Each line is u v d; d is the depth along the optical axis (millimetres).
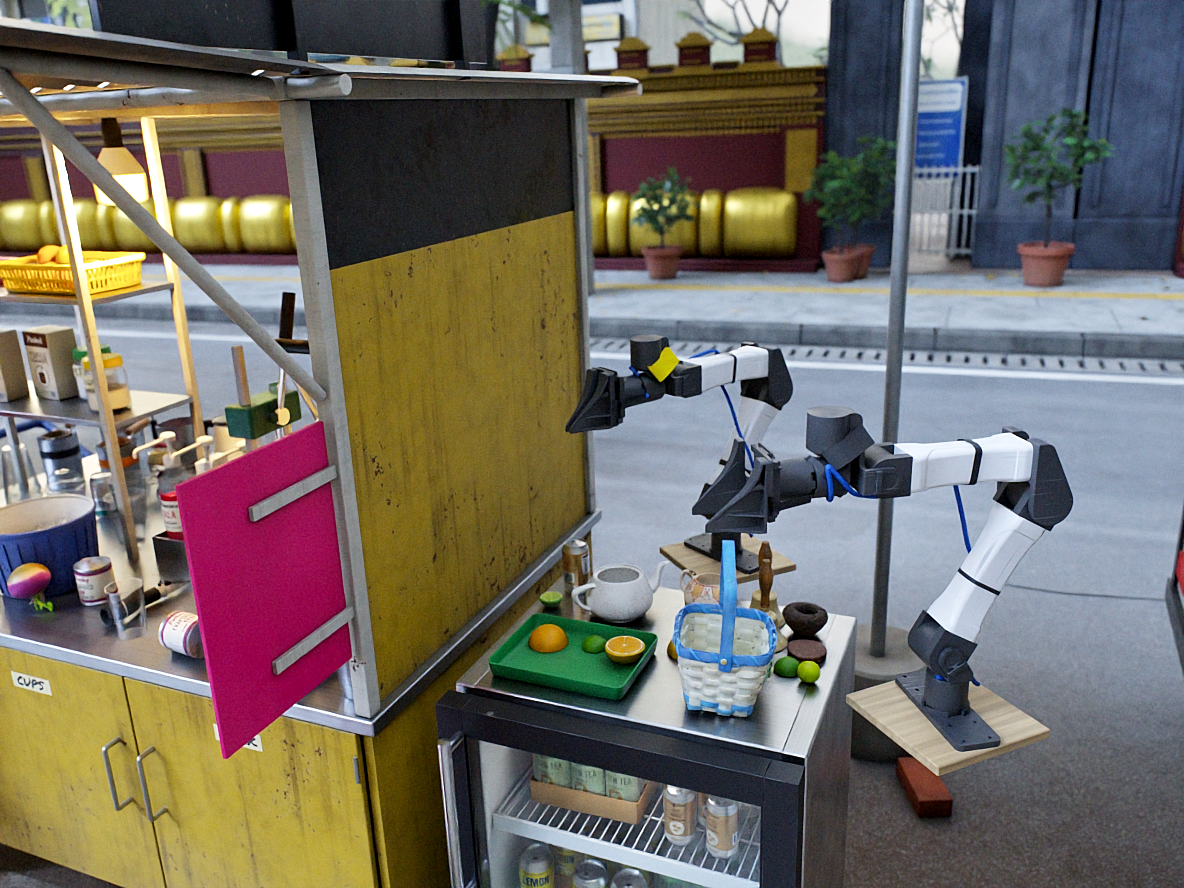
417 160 1679
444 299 1796
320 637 1541
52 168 2072
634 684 1670
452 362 1841
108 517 2604
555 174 2167
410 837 1850
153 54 1120
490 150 1900
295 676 1506
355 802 1746
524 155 2028
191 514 1284
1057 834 2544
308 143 1404
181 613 1912
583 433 2437
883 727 1507
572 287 2301
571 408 2357
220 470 1324
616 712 1594
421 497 1784
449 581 1902
